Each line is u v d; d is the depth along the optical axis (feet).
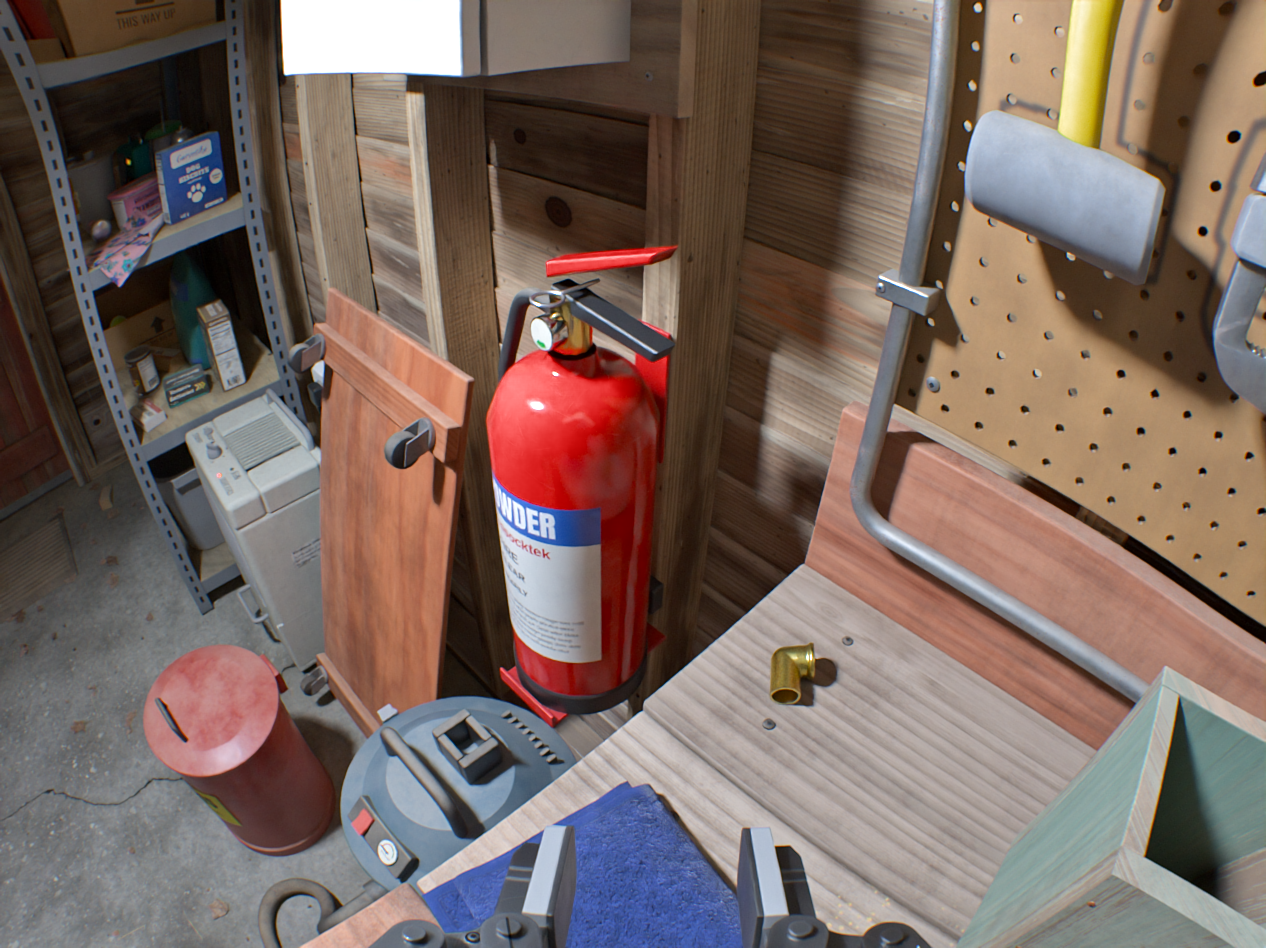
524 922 0.398
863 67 1.531
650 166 1.802
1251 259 0.638
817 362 2.087
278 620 4.512
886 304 1.808
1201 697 0.768
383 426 3.355
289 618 4.568
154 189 4.129
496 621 4.311
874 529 1.594
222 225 4.081
